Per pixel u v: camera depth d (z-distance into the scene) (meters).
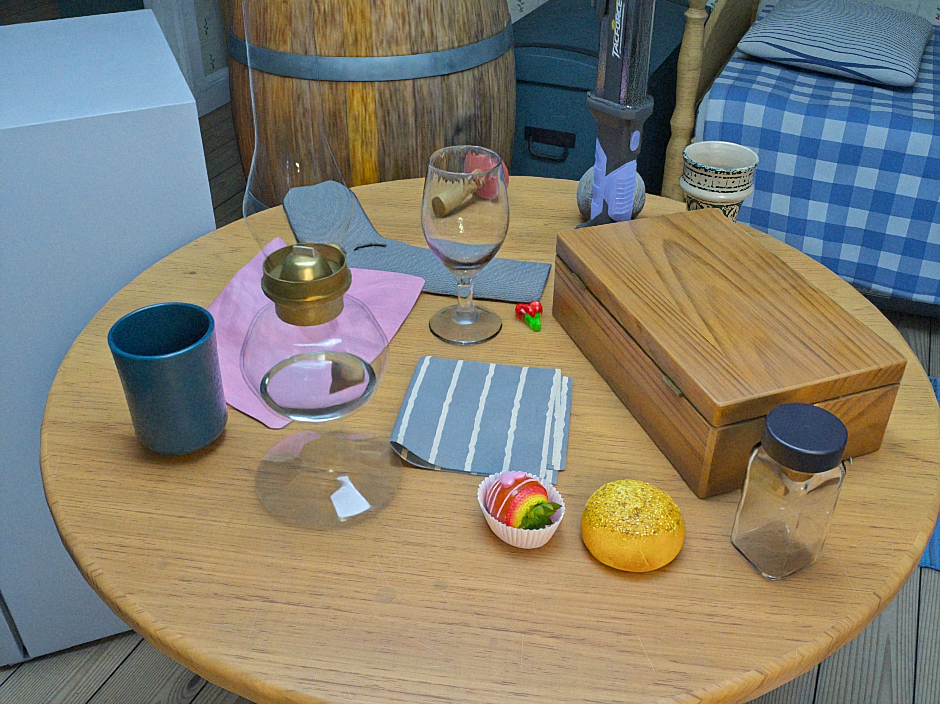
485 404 0.781
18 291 1.117
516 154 2.474
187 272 0.975
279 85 1.857
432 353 0.851
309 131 1.876
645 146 2.409
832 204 2.074
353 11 1.757
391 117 1.852
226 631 0.589
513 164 2.493
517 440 0.742
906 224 2.028
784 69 2.257
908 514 0.678
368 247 1.014
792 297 0.762
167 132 1.088
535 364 0.837
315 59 1.800
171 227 1.152
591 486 0.704
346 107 1.836
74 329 1.171
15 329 1.140
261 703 0.564
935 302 2.087
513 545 0.651
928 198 1.984
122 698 1.387
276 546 0.651
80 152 1.060
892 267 2.088
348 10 1.756
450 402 0.783
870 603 0.610
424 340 0.869
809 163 2.048
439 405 0.778
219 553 0.645
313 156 1.903
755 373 0.672
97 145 1.064
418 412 0.763
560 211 1.099
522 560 0.641
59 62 1.214
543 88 2.345
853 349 0.698
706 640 0.584
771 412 0.595
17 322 1.137
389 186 1.157
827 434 0.577
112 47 1.269
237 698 1.391
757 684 0.563
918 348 2.189
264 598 0.612
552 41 2.390
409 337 0.873
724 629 0.592
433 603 0.609
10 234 1.077
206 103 3.477
